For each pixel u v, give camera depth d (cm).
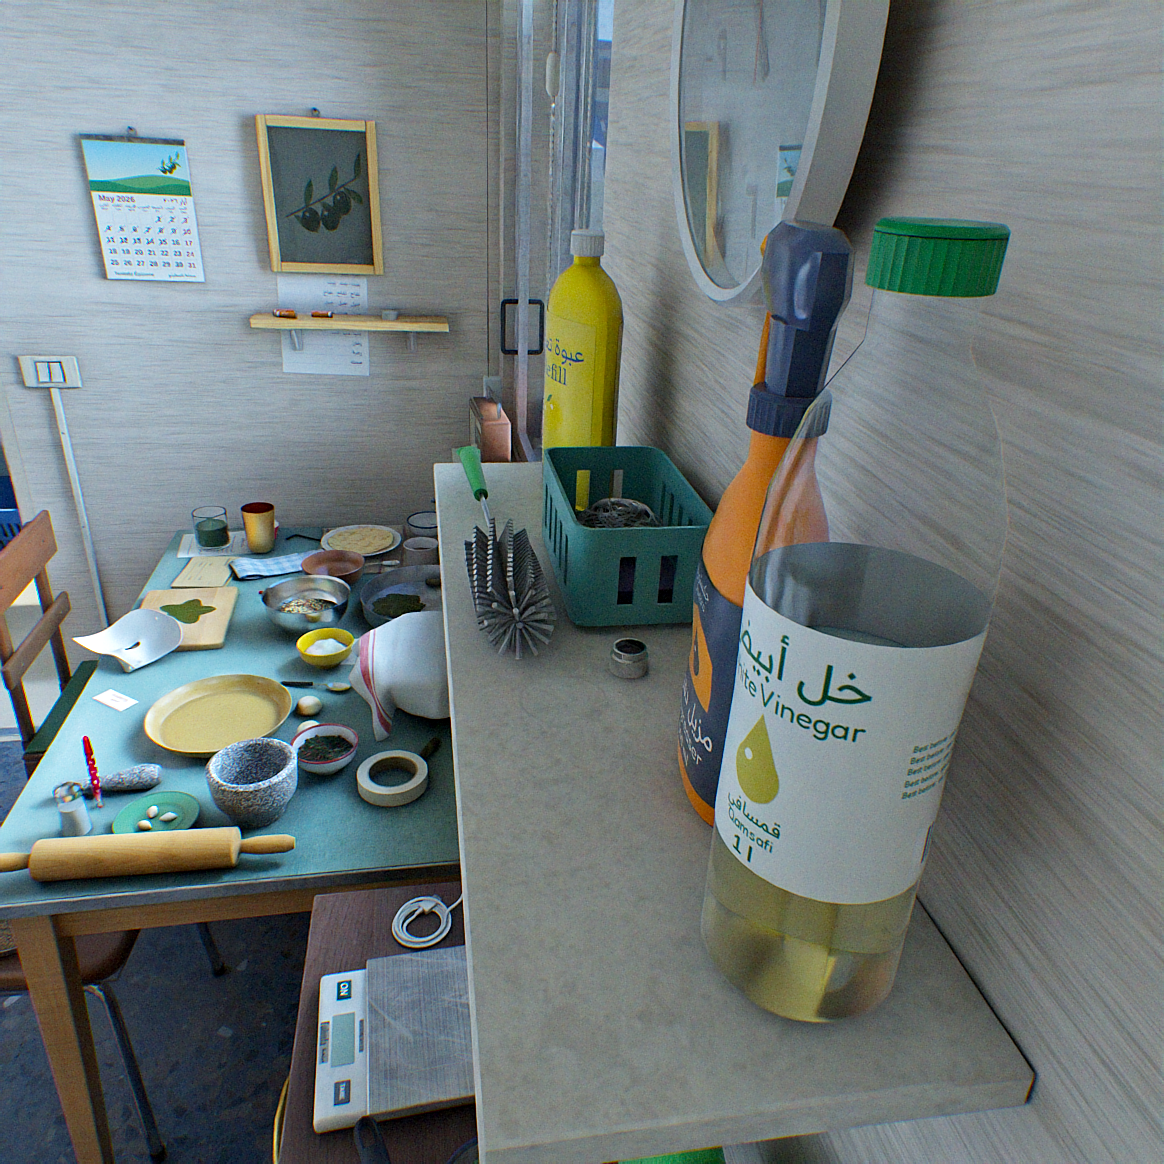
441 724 163.5
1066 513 30.0
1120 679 28.0
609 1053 32.3
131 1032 189.6
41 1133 171.0
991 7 33.3
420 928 115.2
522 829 42.4
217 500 239.2
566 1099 30.7
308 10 196.4
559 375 76.1
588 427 74.8
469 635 58.7
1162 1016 27.1
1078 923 30.3
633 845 41.8
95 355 219.0
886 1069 32.3
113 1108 175.4
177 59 196.4
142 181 204.3
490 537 60.9
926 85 37.4
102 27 192.1
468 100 208.6
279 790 134.7
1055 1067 31.7
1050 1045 31.9
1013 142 32.2
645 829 42.8
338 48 200.2
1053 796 31.2
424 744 157.9
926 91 37.4
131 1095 160.8
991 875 34.8
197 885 127.2
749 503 37.7
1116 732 28.2
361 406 234.7
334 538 231.3
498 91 208.8
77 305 213.7
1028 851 32.6
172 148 202.5
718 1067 32.0
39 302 212.2
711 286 53.5
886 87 40.5
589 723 50.4
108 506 235.2
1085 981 30.1
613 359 72.9
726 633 38.2
